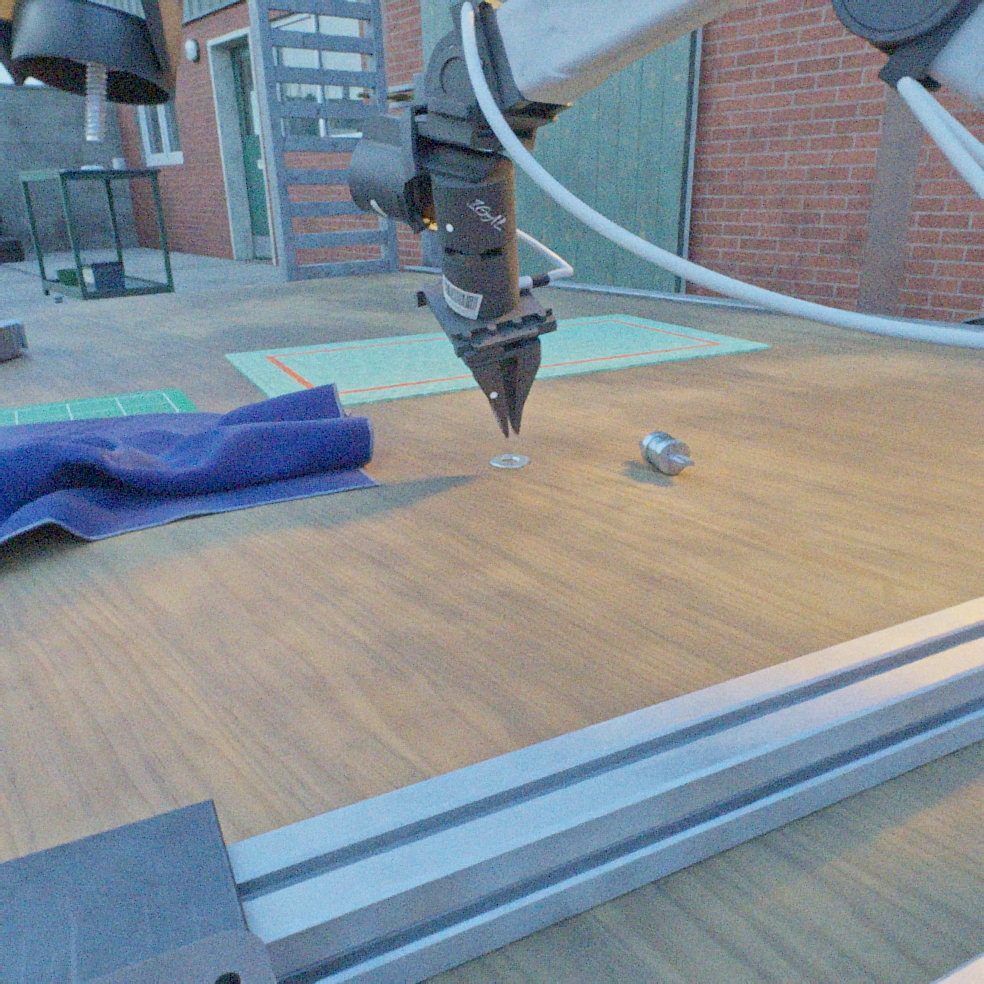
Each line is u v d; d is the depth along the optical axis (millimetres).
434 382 983
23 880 231
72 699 393
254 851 247
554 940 264
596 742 292
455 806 265
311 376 1026
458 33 510
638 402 894
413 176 565
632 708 378
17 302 5946
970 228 3435
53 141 10420
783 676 328
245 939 199
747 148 4113
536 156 5087
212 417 855
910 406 858
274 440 662
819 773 310
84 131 10600
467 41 467
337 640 440
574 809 261
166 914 219
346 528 582
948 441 744
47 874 232
